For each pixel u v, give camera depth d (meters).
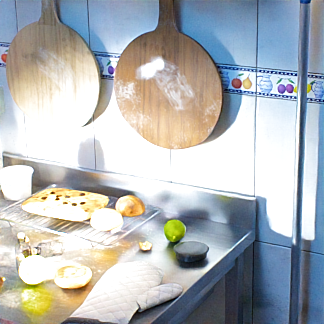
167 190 2.322
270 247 2.253
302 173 2.077
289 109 2.103
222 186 2.269
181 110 2.202
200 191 2.270
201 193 2.270
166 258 2.065
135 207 2.230
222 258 2.066
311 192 2.143
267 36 2.073
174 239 2.127
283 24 2.043
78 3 2.319
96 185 2.441
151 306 1.820
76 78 2.340
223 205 2.247
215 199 2.254
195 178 2.304
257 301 2.326
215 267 2.035
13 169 2.477
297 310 2.206
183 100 2.190
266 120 2.144
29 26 2.368
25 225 2.213
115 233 2.143
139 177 2.376
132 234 2.207
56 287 1.930
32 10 2.404
